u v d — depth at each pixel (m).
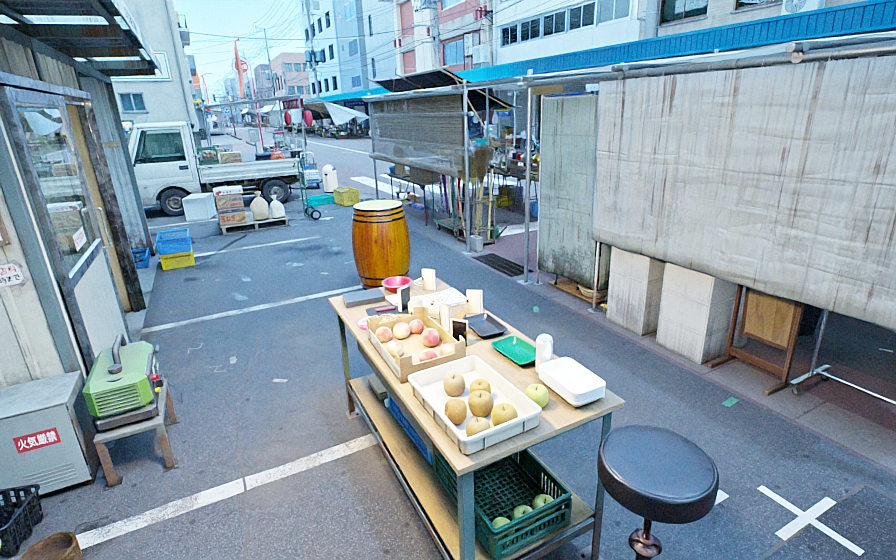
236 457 2.662
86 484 2.502
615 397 1.734
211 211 9.093
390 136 7.959
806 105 2.412
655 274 3.713
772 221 2.663
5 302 2.395
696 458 1.483
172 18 15.051
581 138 4.084
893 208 2.190
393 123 8.005
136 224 6.441
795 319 2.956
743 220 2.815
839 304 2.444
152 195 8.988
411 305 2.340
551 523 1.826
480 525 1.782
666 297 3.554
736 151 2.777
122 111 15.168
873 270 2.301
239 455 2.677
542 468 1.967
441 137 6.530
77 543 2.062
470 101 18.940
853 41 2.591
